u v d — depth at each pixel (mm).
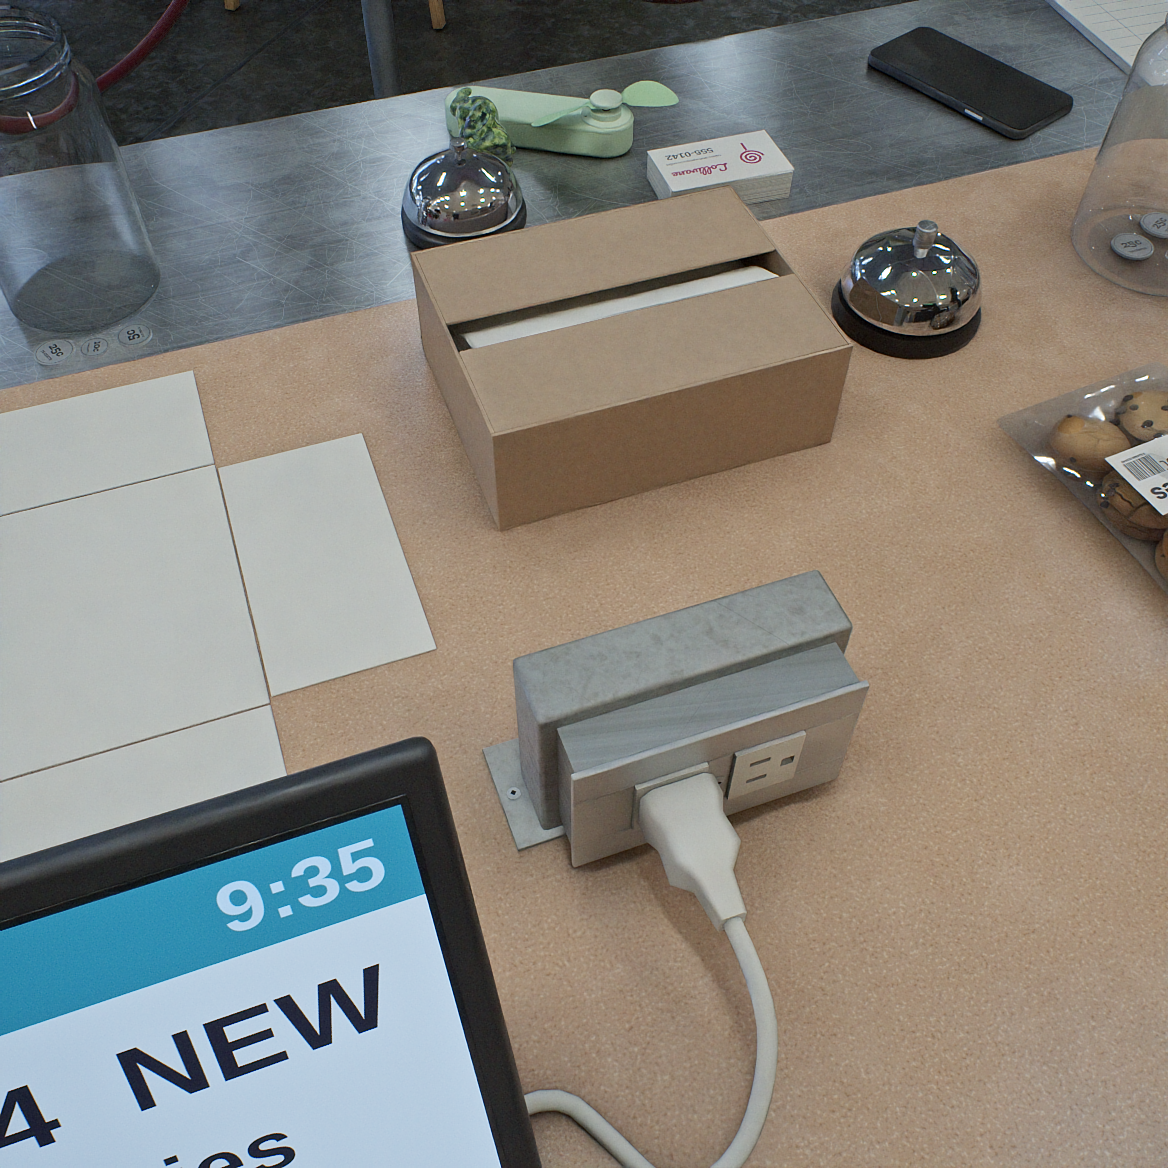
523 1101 312
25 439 608
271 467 596
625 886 458
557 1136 401
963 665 523
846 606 543
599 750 406
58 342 720
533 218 804
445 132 871
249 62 2592
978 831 473
